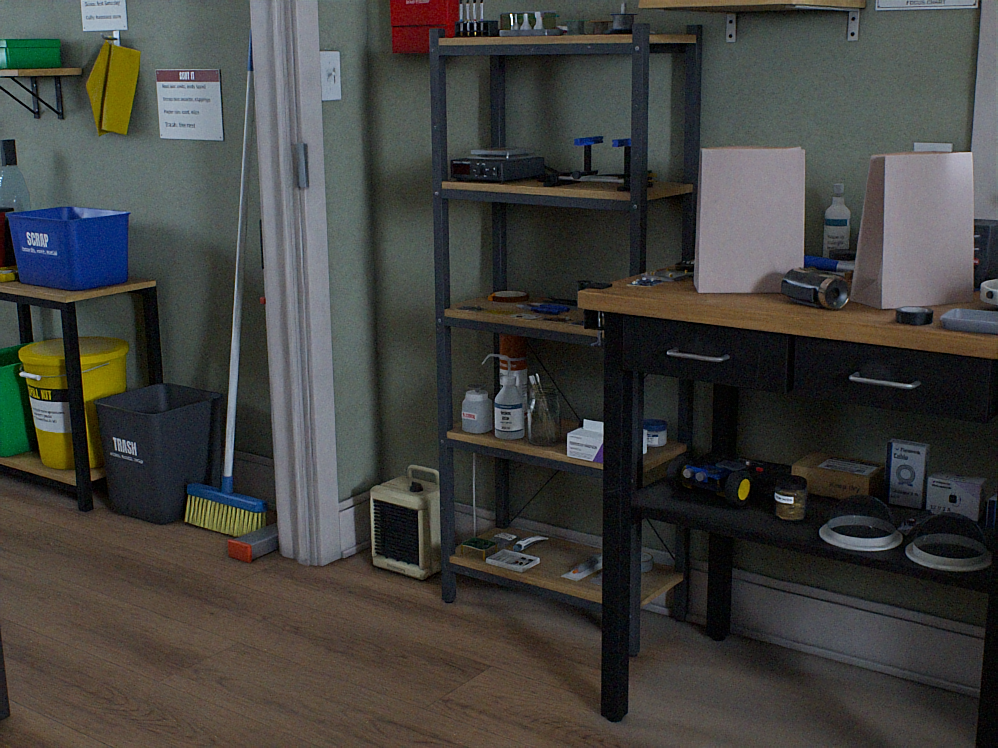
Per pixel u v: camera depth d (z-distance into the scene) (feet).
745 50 8.640
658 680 8.809
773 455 9.115
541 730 8.175
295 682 8.835
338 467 10.912
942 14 7.856
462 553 9.987
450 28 9.869
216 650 9.322
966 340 6.323
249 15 11.216
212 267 12.130
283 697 8.629
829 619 9.058
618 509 7.891
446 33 9.867
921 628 8.670
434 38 9.074
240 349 12.128
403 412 11.084
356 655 9.224
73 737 8.141
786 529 7.576
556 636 9.492
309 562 10.859
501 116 9.766
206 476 12.141
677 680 8.805
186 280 12.381
